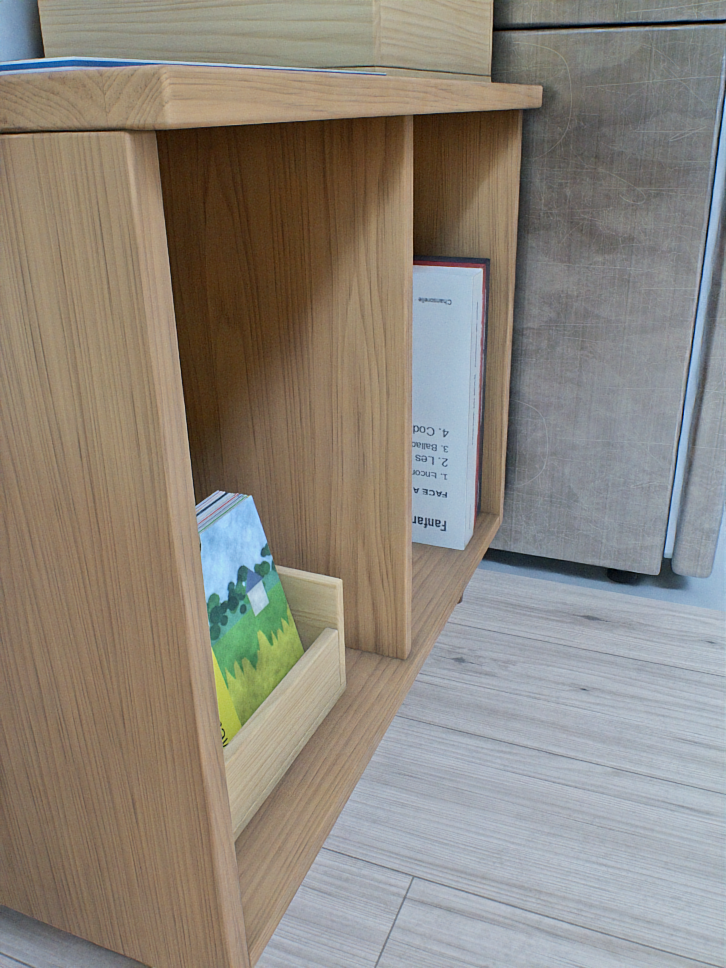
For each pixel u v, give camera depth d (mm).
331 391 720
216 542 659
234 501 697
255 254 697
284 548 805
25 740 490
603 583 1150
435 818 778
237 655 666
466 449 944
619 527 1087
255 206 680
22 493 410
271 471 775
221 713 641
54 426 385
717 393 977
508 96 757
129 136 315
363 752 690
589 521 1100
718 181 903
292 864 588
